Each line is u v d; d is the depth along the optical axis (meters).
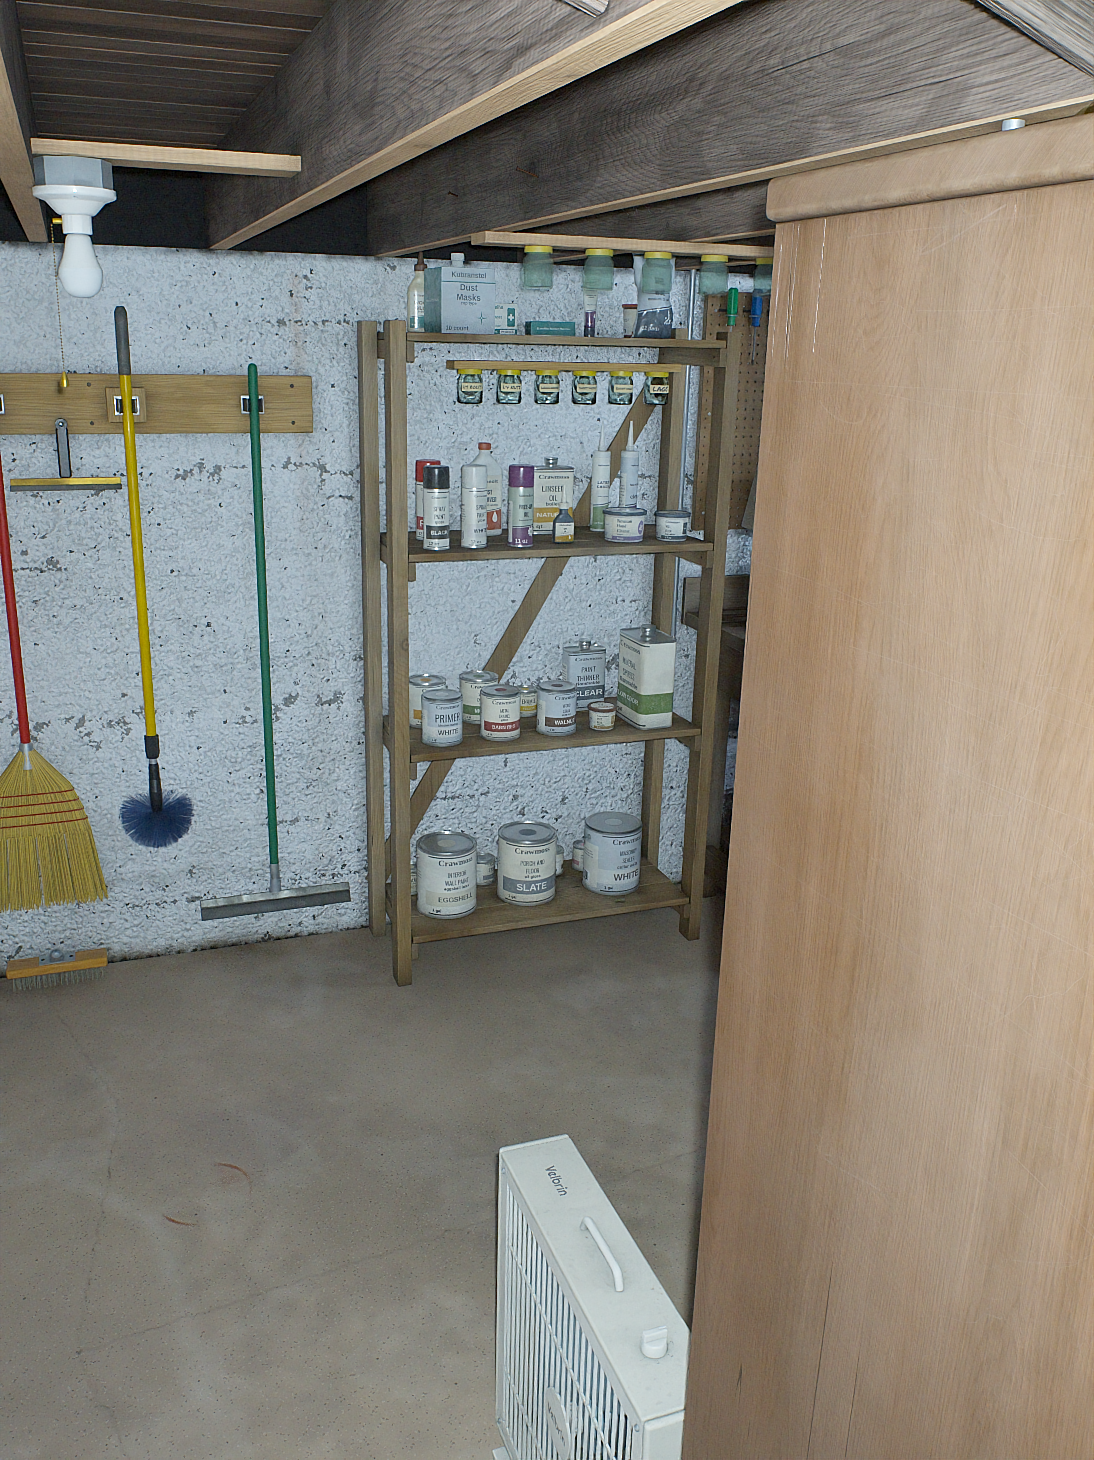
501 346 3.249
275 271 3.002
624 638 3.384
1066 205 0.625
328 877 3.523
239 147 2.335
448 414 3.253
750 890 0.999
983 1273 0.757
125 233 2.956
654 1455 1.354
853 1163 0.887
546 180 1.966
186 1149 2.607
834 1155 0.910
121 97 2.120
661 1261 2.324
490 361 2.892
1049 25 0.867
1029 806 0.687
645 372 3.080
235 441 3.088
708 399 3.461
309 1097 2.797
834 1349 0.932
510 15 0.923
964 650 0.728
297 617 3.271
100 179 1.685
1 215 2.855
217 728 3.280
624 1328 1.473
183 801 3.214
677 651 3.700
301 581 3.244
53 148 1.648
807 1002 0.929
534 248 2.303
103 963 3.258
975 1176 0.758
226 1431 1.938
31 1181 2.495
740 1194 1.059
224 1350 2.093
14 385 2.854
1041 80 0.965
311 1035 3.044
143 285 2.909
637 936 3.593
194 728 3.259
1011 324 0.669
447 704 3.143
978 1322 0.766
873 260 0.778
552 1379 1.660
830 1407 0.945
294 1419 1.963
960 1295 0.781
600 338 2.955
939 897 0.769
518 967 3.399
